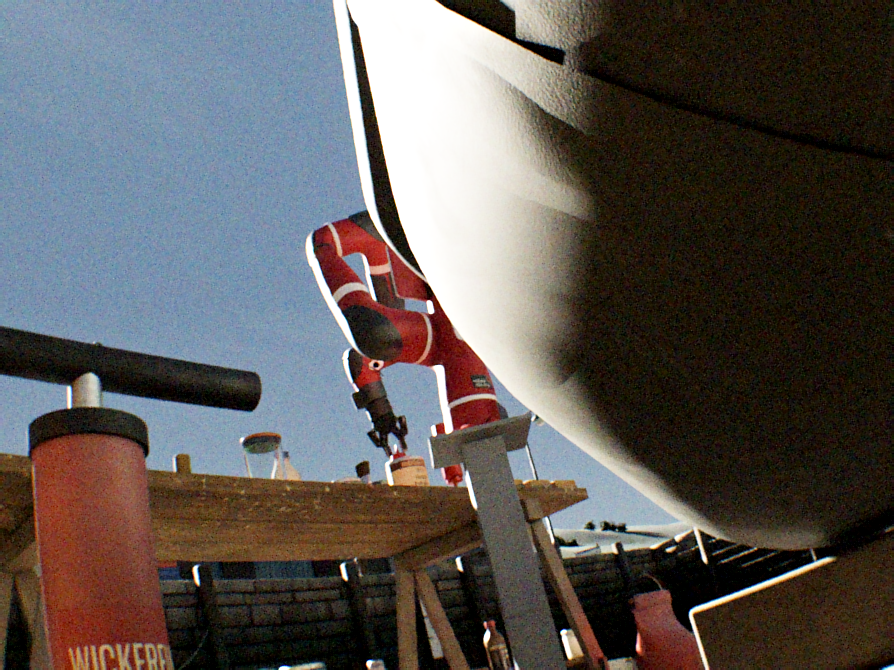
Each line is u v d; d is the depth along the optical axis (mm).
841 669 453
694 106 166
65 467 396
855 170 161
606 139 185
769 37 144
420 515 2165
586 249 226
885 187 163
